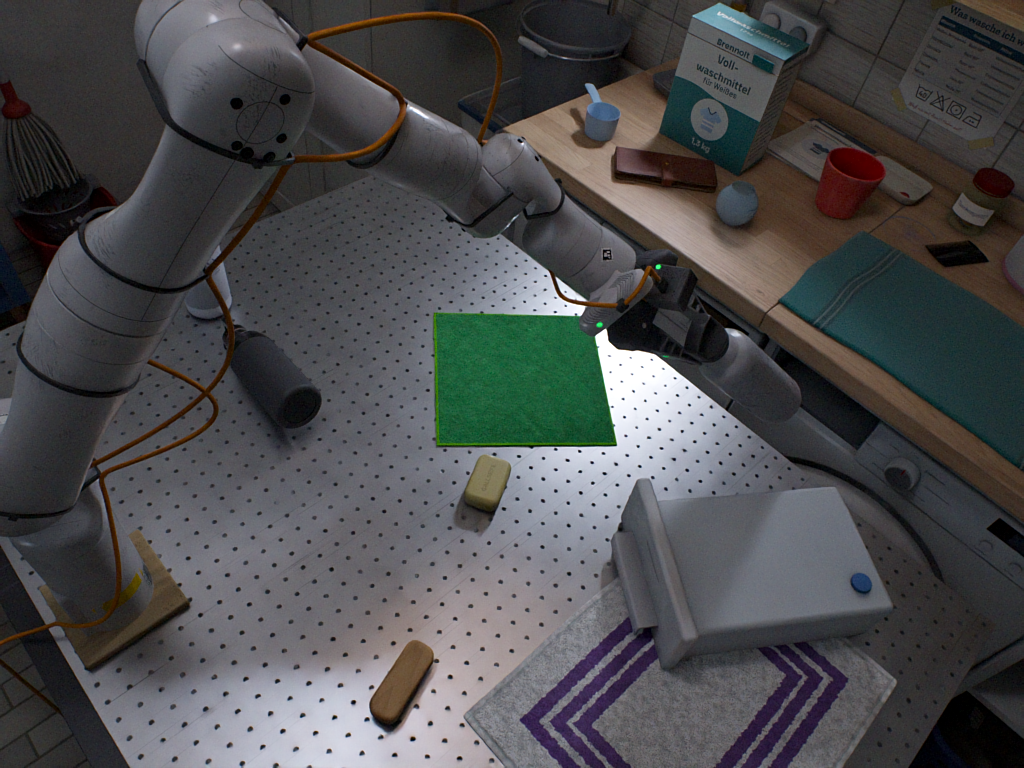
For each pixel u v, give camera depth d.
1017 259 1.307
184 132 0.444
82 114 2.215
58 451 0.600
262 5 0.469
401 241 1.366
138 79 2.267
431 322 1.246
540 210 0.766
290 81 0.451
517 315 1.277
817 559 0.943
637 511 0.972
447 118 2.075
